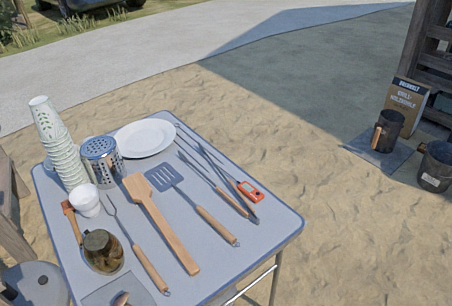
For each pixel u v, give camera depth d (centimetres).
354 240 149.3
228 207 83.6
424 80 214.9
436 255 137.8
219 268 68.8
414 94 194.7
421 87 192.8
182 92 286.1
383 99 263.3
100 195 88.8
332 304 123.9
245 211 79.5
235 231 77.0
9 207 131.2
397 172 187.3
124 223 80.2
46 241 154.7
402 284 127.9
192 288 64.9
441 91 223.8
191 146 105.7
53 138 73.3
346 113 246.1
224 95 277.2
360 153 203.0
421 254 139.1
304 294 128.6
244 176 93.1
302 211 166.7
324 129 228.4
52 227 79.2
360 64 327.7
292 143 216.1
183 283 66.0
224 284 65.5
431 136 216.1
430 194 170.4
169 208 84.1
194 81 304.2
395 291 125.5
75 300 62.4
